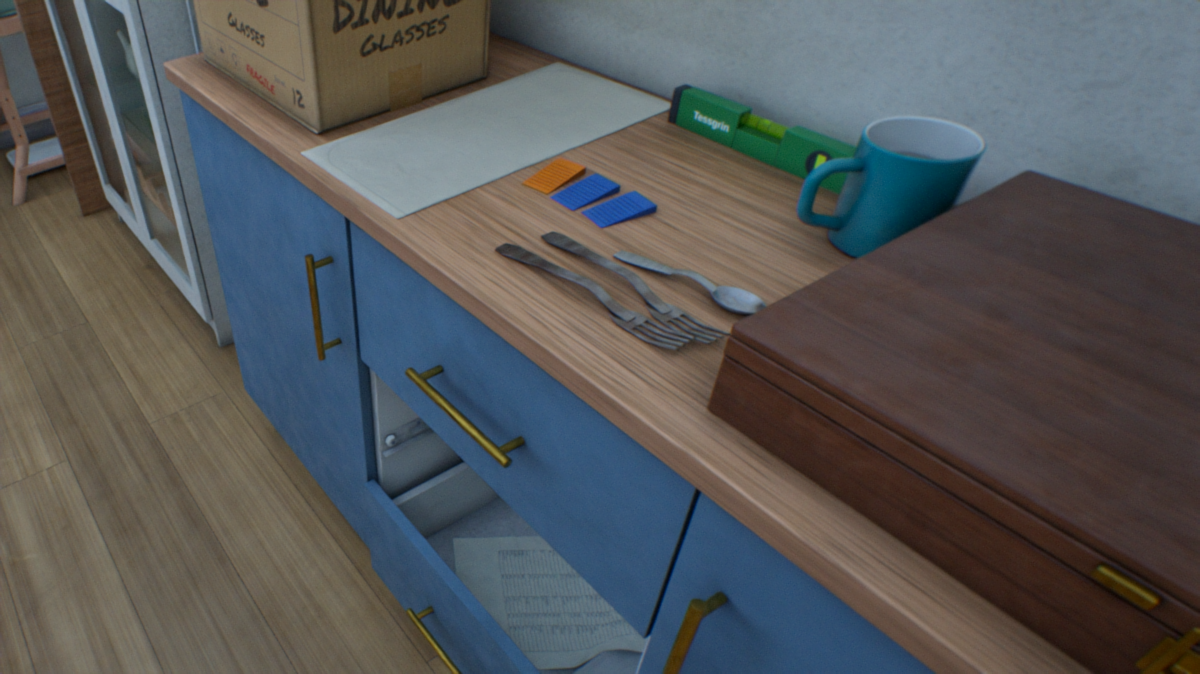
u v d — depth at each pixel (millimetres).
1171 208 587
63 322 2102
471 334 739
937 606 425
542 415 688
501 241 735
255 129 978
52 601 1439
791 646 527
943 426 420
